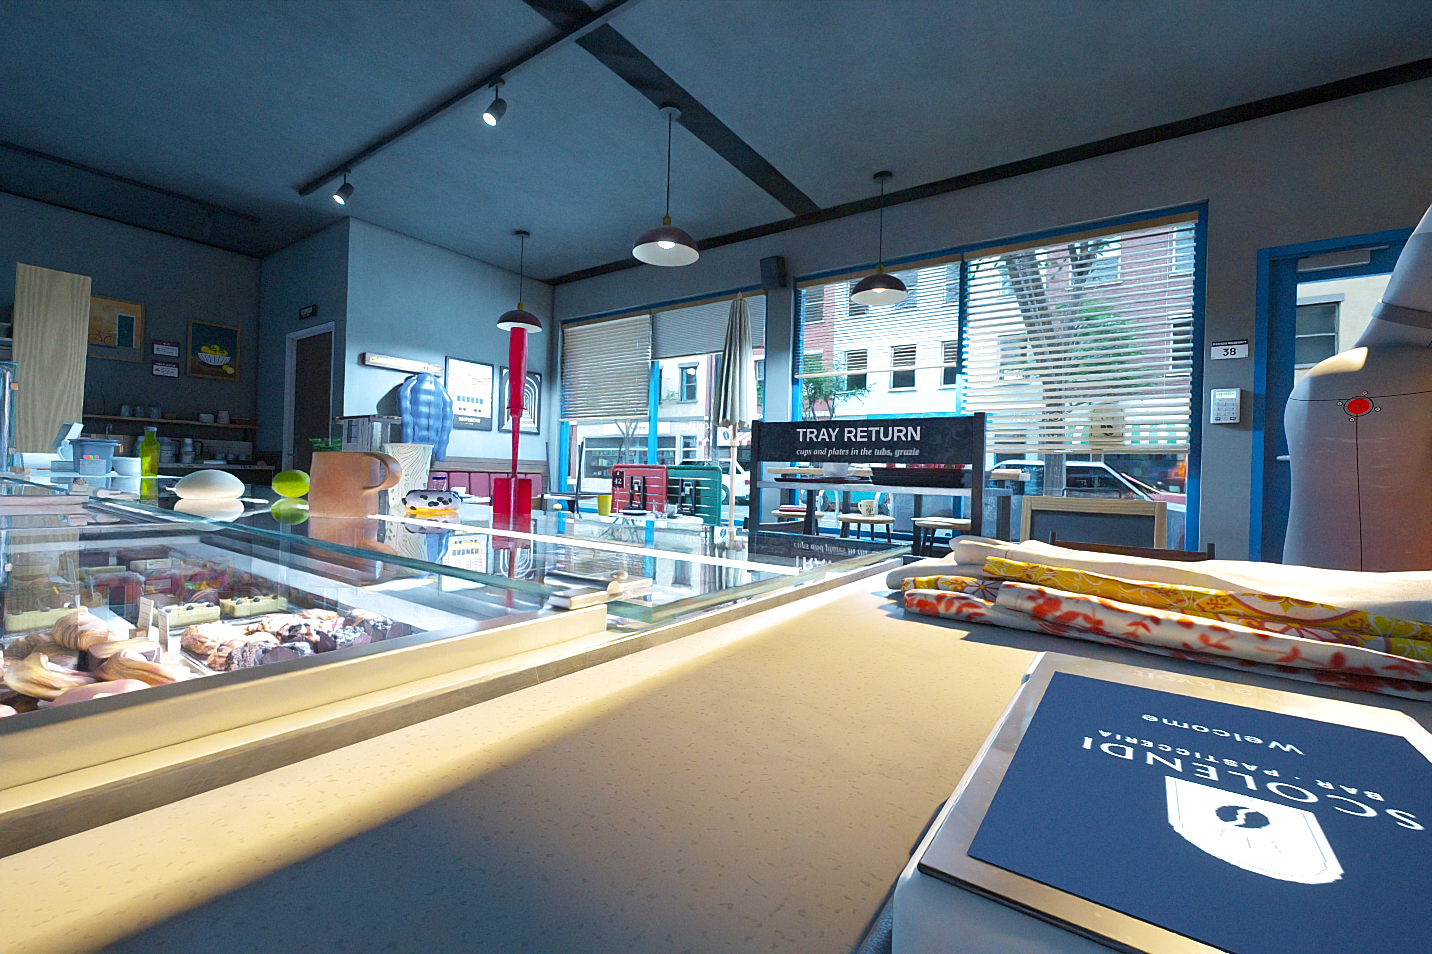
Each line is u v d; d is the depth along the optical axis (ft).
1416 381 2.221
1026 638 1.095
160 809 0.480
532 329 15.940
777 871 0.427
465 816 0.483
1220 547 9.926
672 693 0.767
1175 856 0.271
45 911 0.369
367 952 0.345
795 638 1.047
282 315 17.012
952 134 10.477
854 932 0.372
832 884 0.415
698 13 7.903
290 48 8.808
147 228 15.890
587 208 13.872
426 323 16.329
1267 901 0.243
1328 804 0.320
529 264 17.783
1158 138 10.410
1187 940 0.221
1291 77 8.778
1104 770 0.350
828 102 9.691
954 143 10.754
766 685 0.807
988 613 1.154
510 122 10.521
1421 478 2.210
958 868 0.259
